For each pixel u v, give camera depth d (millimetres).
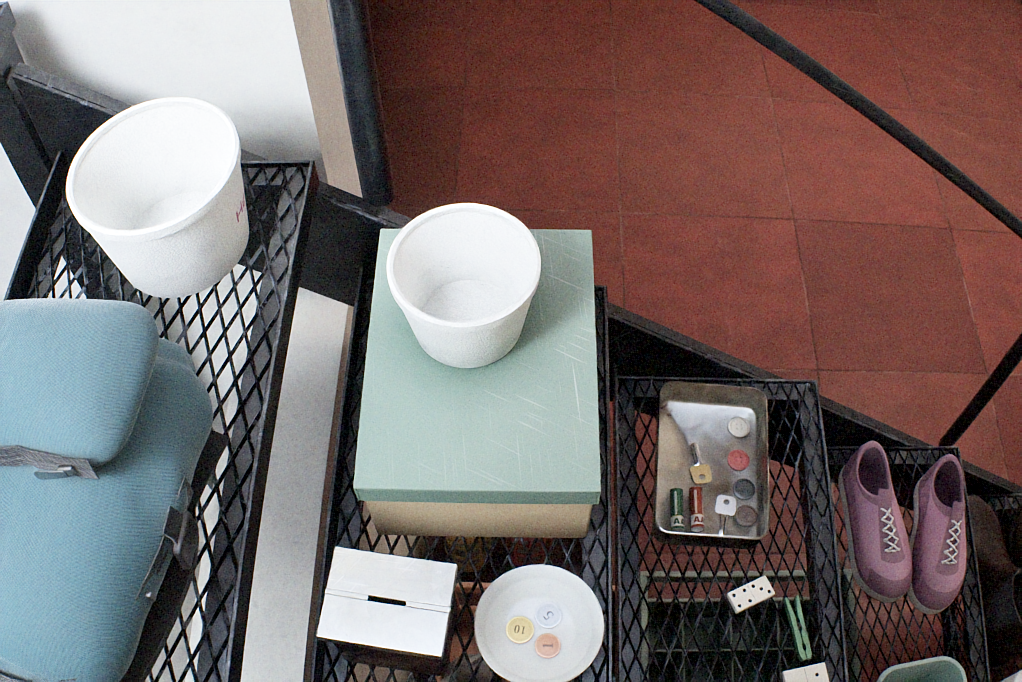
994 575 1275
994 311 2303
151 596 553
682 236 2417
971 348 2245
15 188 977
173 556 638
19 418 536
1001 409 2155
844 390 2186
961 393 2179
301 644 901
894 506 1182
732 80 2719
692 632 989
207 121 746
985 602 1271
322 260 972
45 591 511
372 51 769
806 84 2718
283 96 870
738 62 2761
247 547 661
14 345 558
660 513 1058
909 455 1299
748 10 2894
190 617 630
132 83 849
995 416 2147
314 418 1030
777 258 2383
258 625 910
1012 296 2328
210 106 733
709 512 1058
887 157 2571
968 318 2291
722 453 1095
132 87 854
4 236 1053
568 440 776
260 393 722
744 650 1762
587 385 802
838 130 2621
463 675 1556
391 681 1484
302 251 813
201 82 852
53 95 764
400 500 774
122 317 586
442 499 770
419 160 2550
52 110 780
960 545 1153
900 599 1920
